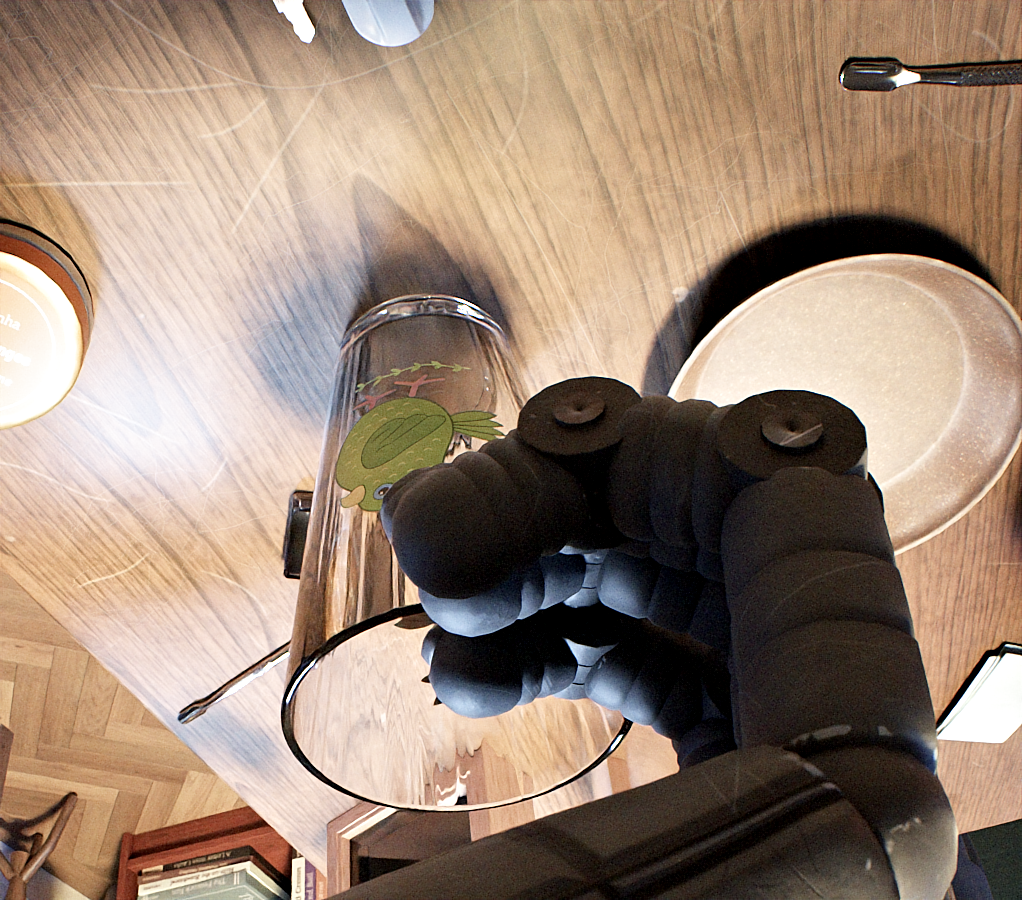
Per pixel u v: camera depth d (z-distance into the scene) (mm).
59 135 230
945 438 318
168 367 310
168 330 296
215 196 254
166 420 330
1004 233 246
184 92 223
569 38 209
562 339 302
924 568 391
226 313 292
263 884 2340
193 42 209
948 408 307
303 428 336
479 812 482
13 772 2200
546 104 227
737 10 199
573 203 256
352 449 249
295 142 239
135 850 2443
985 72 204
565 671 111
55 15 199
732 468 64
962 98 213
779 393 66
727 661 104
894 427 319
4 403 294
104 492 358
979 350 278
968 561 385
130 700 1974
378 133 237
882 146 227
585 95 224
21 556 386
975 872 1070
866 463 62
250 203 257
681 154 238
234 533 381
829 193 243
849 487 59
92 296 282
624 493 71
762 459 63
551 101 226
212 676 462
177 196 253
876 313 276
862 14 197
